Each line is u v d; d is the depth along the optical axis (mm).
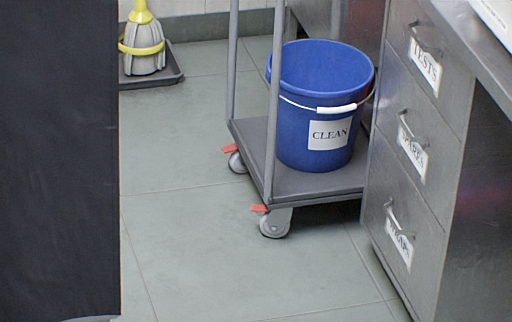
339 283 3255
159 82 3940
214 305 3165
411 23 2770
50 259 1743
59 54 1575
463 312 2904
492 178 2696
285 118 3305
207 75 4024
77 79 1601
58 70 1587
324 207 3508
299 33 4265
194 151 3690
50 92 1600
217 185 3564
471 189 2697
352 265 3315
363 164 3424
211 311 3147
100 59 1591
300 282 3251
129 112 3835
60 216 1711
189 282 3230
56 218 1710
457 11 2589
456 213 2724
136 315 3120
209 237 3379
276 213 3333
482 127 2610
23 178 1650
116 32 1573
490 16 2422
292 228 3427
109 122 1645
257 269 3284
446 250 2777
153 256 3305
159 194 3518
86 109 1628
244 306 3168
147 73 3985
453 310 2890
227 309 3156
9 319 1775
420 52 2788
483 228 2771
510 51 2363
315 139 3306
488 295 2895
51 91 1600
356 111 3302
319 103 3231
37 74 1578
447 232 2759
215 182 3575
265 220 3355
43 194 1679
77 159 1668
